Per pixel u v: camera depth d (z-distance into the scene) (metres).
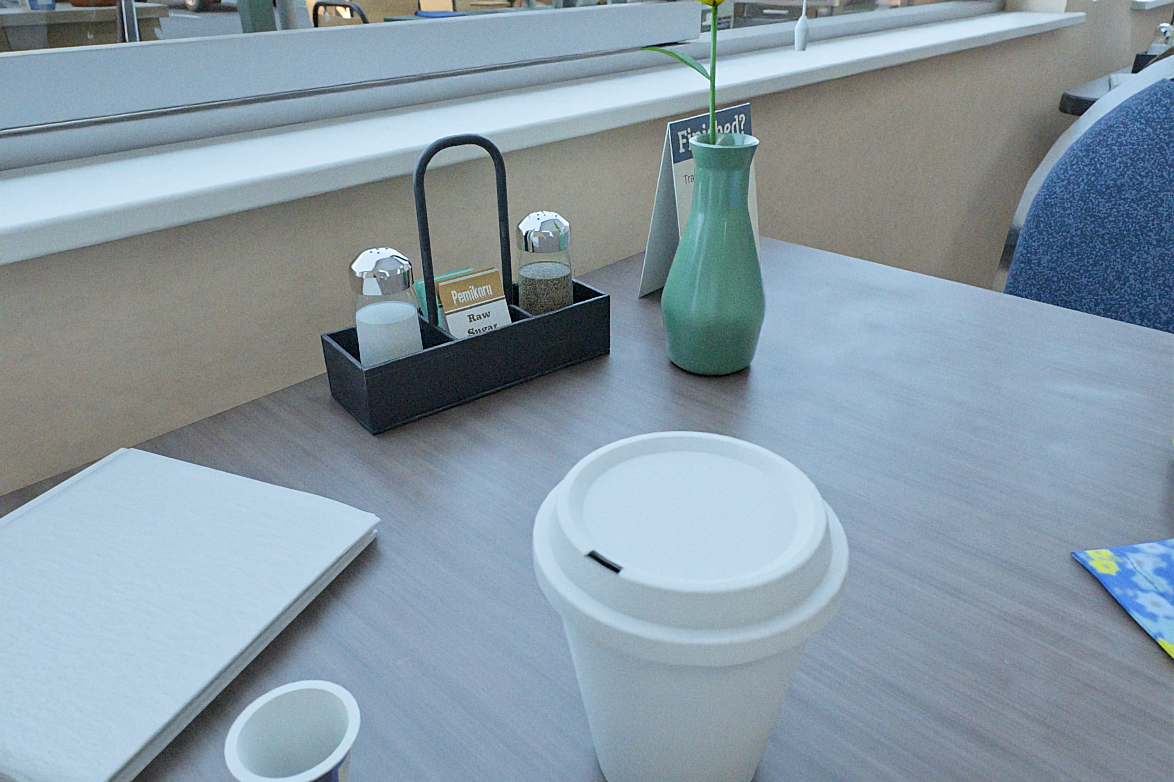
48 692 0.273
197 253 0.482
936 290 0.617
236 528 0.350
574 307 0.495
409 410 0.449
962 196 1.384
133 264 0.458
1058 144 0.826
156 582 0.321
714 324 0.472
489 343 0.466
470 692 0.288
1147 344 0.531
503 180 0.462
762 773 0.259
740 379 0.494
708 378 0.496
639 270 0.663
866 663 0.298
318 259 0.540
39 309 0.431
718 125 0.578
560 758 0.264
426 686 0.291
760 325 0.488
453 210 0.609
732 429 0.443
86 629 0.299
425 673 0.296
